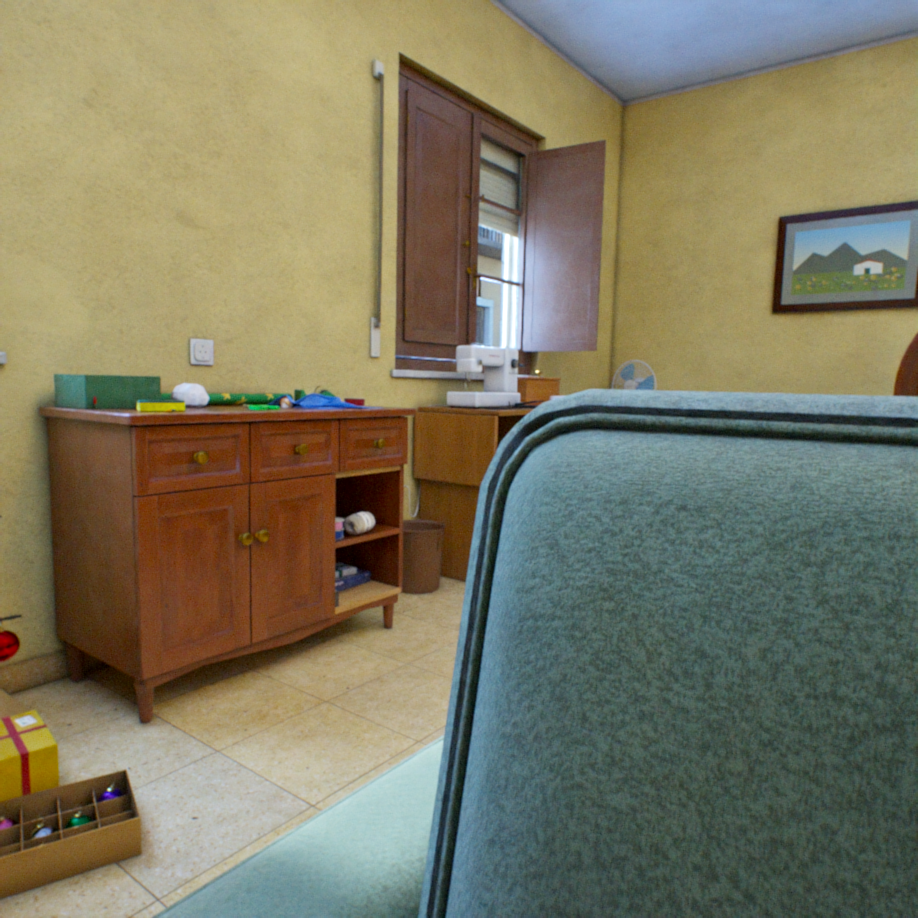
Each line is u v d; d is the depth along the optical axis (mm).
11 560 1857
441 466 3020
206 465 1764
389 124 2835
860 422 233
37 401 1874
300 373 2581
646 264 4477
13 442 1836
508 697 263
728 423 256
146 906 1136
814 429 239
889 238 3651
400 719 1785
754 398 254
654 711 223
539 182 3715
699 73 4054
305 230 2542
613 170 4463
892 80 3605
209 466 1772
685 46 3739
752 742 206
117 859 1236
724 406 258
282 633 2030
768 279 4041
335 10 2564
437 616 2581
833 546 205
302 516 2028
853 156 3736
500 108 3432
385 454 2297
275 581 1973
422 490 3146
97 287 1973
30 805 1313
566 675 245
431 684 1997
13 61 1761
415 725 1756
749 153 4051
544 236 3726
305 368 2597
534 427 315
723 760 210
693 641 221
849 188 3759
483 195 3424
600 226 3560
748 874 202
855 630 196
